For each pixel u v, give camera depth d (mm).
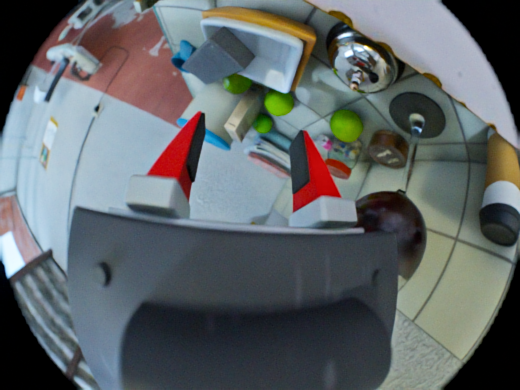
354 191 316
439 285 85
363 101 167
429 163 159
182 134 63
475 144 59
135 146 627
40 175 426
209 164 708
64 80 353
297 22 97
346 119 188
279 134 436
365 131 225
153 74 580
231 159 722
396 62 72
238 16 89
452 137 91
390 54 68
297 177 83
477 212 63
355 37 73
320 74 167
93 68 375
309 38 92
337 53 93
